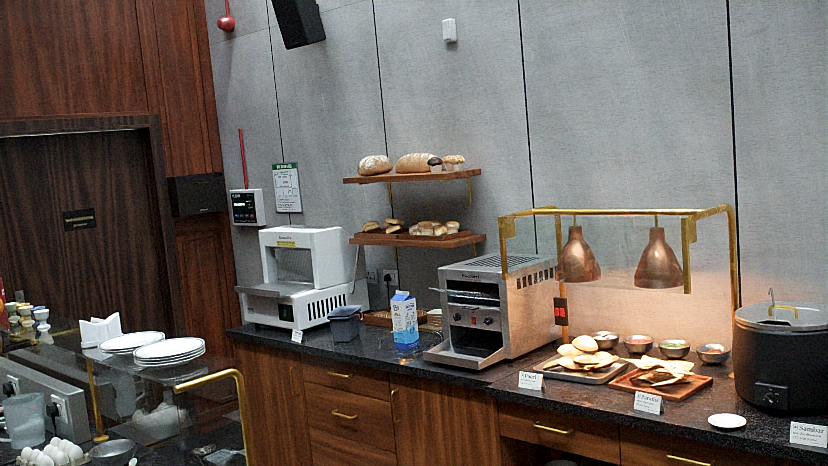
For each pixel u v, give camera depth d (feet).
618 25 10.107
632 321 10.624
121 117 15.398
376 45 13.286
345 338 12.129
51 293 14.774
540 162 11.292
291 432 13.004
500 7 11.368
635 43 9.980
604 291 10.865
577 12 10.497
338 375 11.650
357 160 14.059
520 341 10.294
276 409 13.217
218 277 17.184
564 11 10.635
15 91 13.981
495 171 11.895
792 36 8.642
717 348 9.618
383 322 12.939
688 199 9.799
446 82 12.310
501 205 11.913
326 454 12.398
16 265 14.295
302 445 12.835
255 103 15.990
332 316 12.068
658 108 9.896
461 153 12.316
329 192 14.749
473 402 9.966
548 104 11.046
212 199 16.605
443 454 10.502
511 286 10.124
